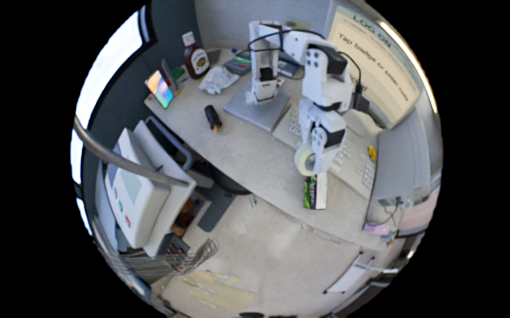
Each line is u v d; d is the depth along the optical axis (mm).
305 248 818
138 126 314
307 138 179
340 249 773
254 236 869
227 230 880
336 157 305
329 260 737
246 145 335
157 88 295
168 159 275
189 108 380
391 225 215
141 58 272
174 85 383
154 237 194
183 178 260
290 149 334
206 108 340
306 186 283
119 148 207
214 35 497
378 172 290
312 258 770
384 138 308
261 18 310
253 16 308
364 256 652
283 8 214
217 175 545
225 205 818
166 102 373
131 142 222
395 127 235
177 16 209
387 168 243
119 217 130
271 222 914
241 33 440
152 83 259
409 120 136
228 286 636
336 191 294
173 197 243
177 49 466
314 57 76
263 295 591
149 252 166
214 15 325
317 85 93
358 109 117
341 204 280
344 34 140
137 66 286
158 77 276
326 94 96
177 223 475
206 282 627
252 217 927
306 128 157
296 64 452
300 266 744
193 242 811
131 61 212
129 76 275
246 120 354
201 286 586
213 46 577
